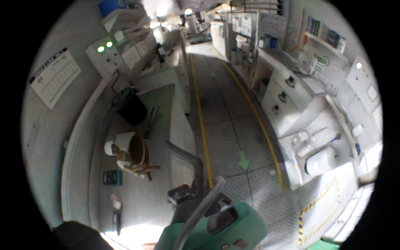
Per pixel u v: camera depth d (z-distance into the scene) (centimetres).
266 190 94.3
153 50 151.6
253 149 123.9
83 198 22.1
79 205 16.8
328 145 58.6
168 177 37.5
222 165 120.9
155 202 32.4
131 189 35.8
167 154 42.7
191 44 417.4
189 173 75.4
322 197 56.1
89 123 41.6
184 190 20.5
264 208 83.2
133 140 38.9
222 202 16.8
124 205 31.4
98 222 21.9
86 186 28.2
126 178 38.8
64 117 21.2
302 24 36.4
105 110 57.8
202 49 341.1
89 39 24.7
